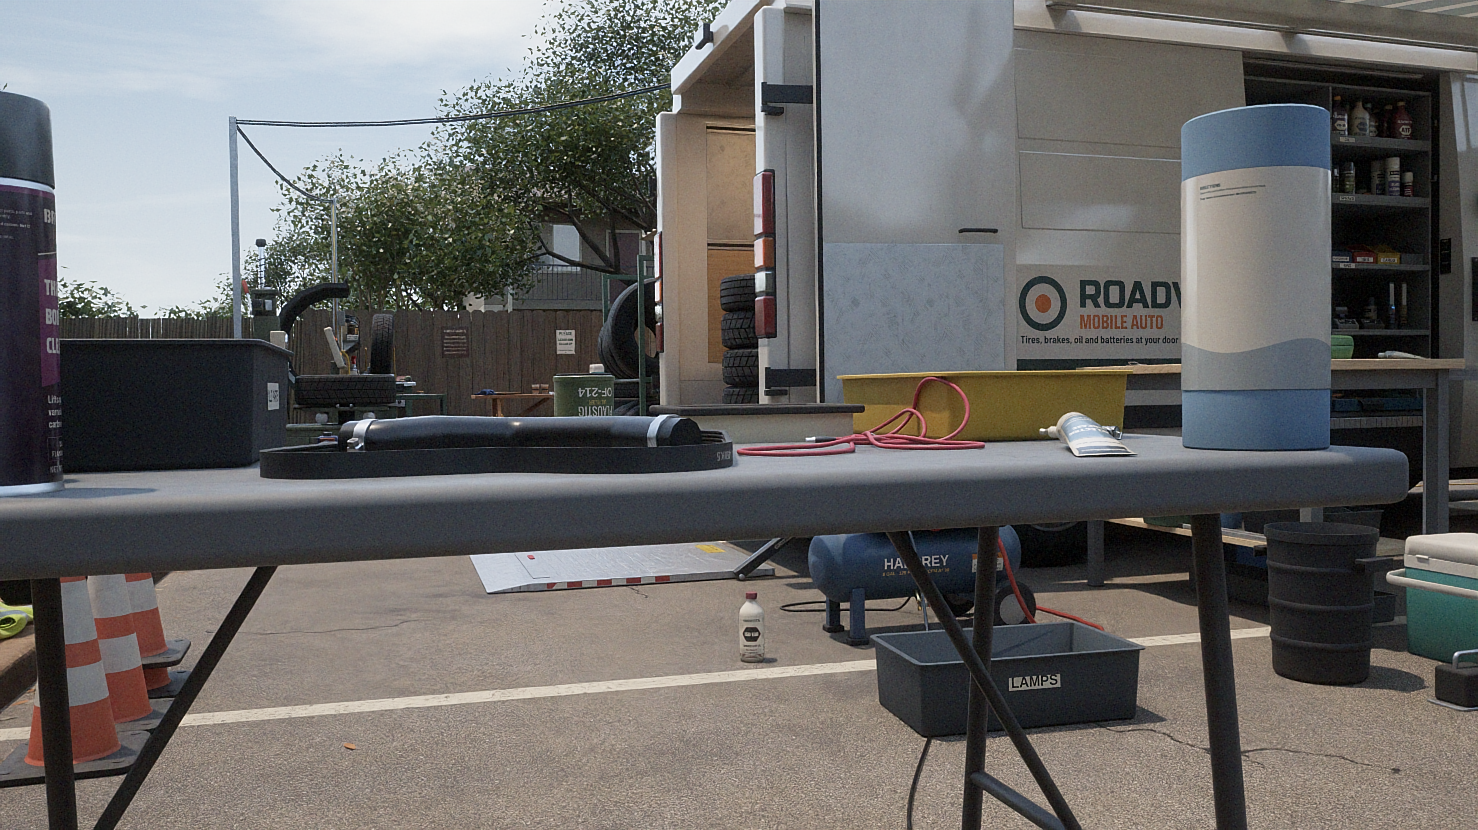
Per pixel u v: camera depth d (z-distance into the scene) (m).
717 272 6.268
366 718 2.770
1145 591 4.317
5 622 3.366
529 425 0.931
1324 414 0.923
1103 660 2.649
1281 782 2.243
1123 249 4.864
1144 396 4.912
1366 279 5.954
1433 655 3.208
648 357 7.946
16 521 0.620
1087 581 4.553
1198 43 5.034
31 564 0.623
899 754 2.450
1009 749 2.473
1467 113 5.506
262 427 0.954
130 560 0.638
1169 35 5.013
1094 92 4.855
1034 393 1.132
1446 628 3.164
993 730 2.597
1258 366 0.911
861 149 4.373
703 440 1.078
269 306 6.781
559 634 3.697
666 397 6.152
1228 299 0.922
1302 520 3.394
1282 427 0.909
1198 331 0.946
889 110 4.385
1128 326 4.875
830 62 4.346
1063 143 4.794
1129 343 4.878
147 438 0.857
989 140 4.449
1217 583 0.982
